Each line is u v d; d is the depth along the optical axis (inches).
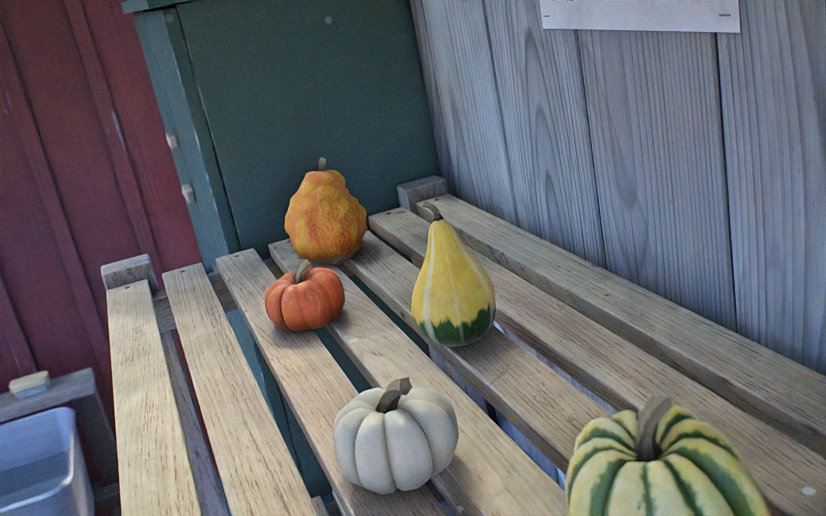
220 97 43.94
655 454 16.67
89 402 104.76
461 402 25.10
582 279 31.98
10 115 108.97
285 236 46.95
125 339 35.07
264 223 46.37
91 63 109.93
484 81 39.85
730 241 26.34
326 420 25.55
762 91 23.03
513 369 26.37
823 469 19.18
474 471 21.70
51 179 111.84
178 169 70.64
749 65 23.21
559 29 32.11
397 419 20.72
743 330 26.80
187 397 44.72
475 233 39.37
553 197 36.58
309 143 46.09
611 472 16.34
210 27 42.93
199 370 30.70
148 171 116.32
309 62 45.00
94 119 112.40
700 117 25.80
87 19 109.13
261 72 44.31
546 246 36.02
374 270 37.21
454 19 41.05
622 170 30.79
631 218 31.15
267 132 45.19
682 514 15.30
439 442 20.87
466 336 27.86
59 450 101.82
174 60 42.91
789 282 24.18
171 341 43.69
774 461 19.78
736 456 16.71
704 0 24.11
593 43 30.19
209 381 29.67
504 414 25.11
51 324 117.15
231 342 32.59
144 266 42.29
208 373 30.32
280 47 44.31
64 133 111.62
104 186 114.92
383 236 43.47
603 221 33.13
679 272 29.23
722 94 24.57
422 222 42.50
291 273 33.16
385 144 47.52
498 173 41.38
